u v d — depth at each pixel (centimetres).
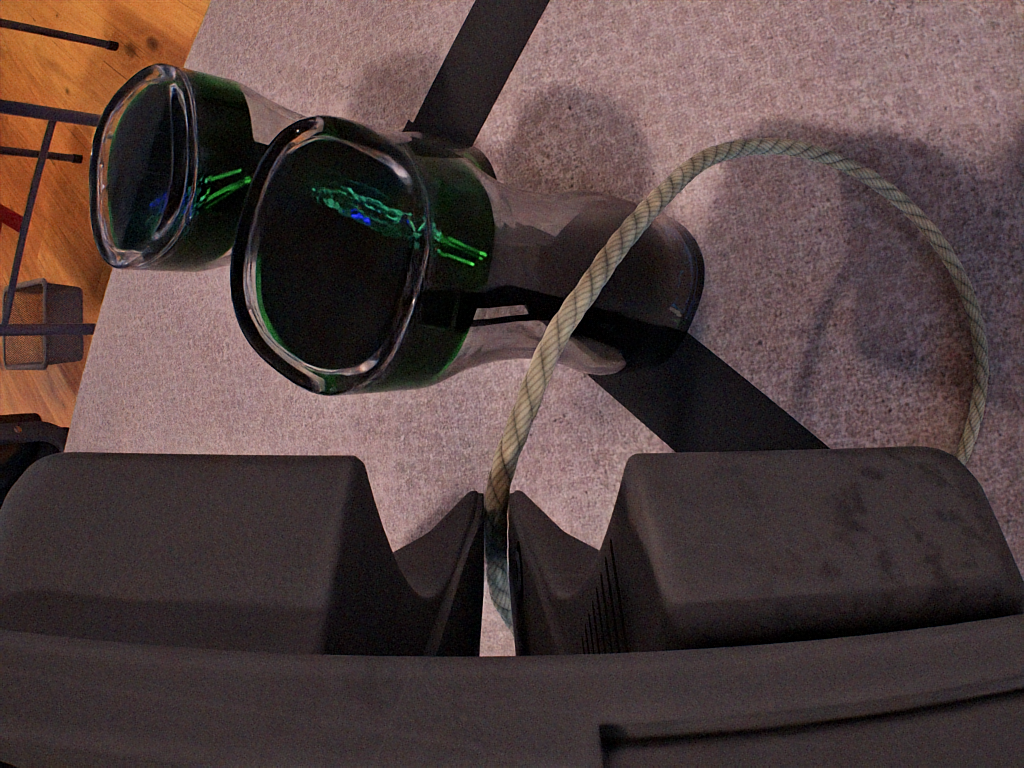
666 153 25.5
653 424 26.2
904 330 21.5
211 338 40.1
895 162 21.4
